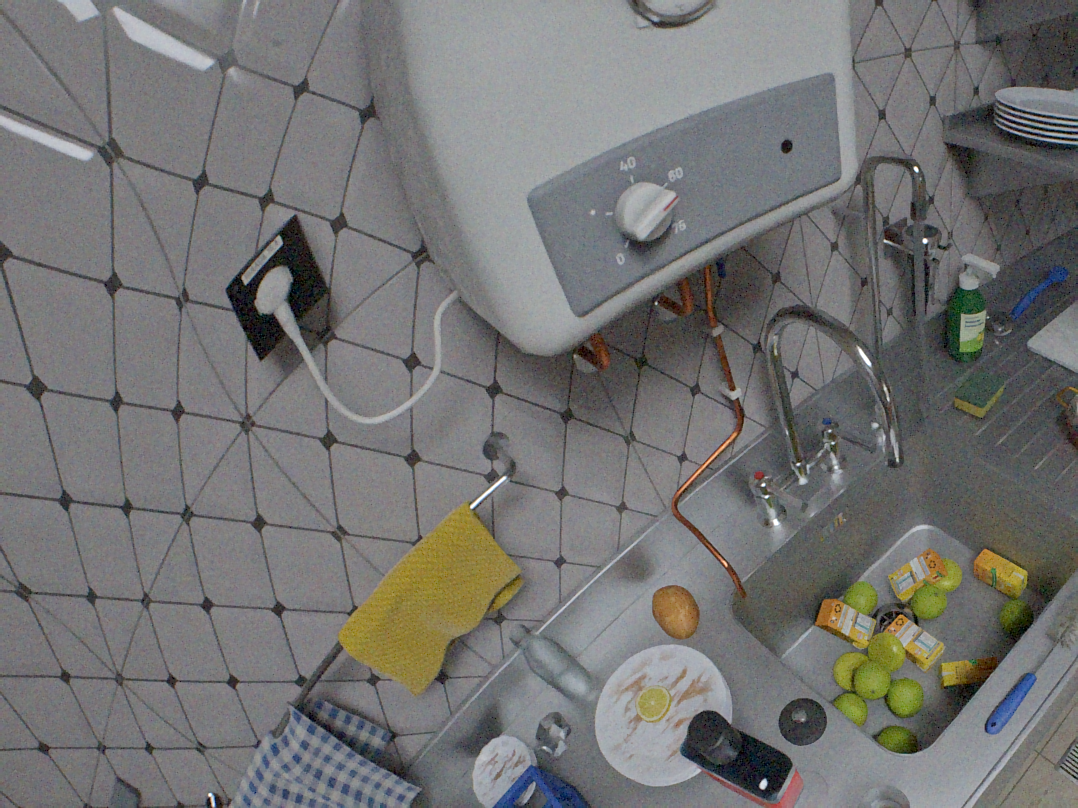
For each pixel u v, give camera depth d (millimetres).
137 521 143
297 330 245
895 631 1103
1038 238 1223
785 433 861
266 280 186
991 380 1090
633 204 290
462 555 513
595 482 709
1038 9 582
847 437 915
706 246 373
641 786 741
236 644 333
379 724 570
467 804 709
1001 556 1183
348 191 241
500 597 604
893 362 1074
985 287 1158
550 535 691
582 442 656
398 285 353
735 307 726
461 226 234
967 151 860
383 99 171
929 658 1077
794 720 762
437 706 650
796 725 780
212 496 252
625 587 846
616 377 642
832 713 800
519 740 726
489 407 520
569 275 298
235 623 326
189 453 202
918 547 1245
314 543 400
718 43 259
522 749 724
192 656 267
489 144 200
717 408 816
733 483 921
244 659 348
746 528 949
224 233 123
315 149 171
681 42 240
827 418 931
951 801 745
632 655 835
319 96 127
